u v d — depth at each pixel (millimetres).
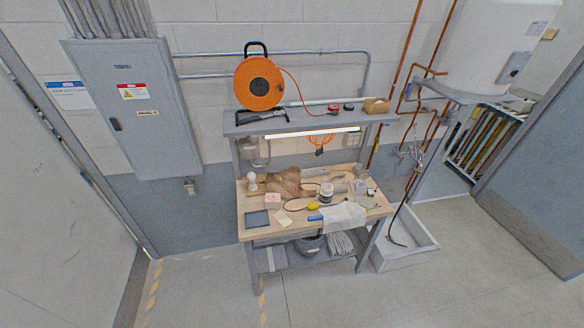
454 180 2965
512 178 2254
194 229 1908
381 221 1475
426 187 2848
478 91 1119
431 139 1784
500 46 993
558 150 1895
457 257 2127
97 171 1356
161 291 1828
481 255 2149
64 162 1213
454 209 2581
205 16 1006
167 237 1898
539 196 2061
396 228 2295
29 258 962
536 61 2553
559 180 1914
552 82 2443
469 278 1977
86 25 898
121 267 1584
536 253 2140
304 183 1549
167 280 1896
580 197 1805
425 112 1576
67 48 896
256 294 1776
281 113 1236
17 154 970
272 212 1358
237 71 1013
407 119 1649
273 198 1358
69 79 1044
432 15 1218
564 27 2304
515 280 1974
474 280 1965
